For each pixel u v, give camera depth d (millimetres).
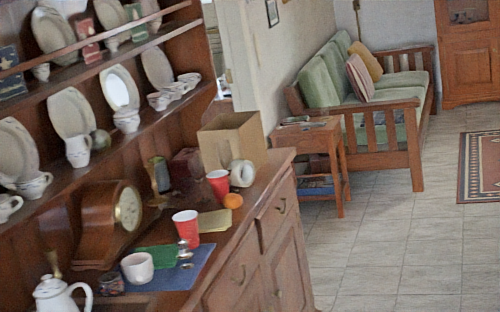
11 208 1772
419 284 3586
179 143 3163
